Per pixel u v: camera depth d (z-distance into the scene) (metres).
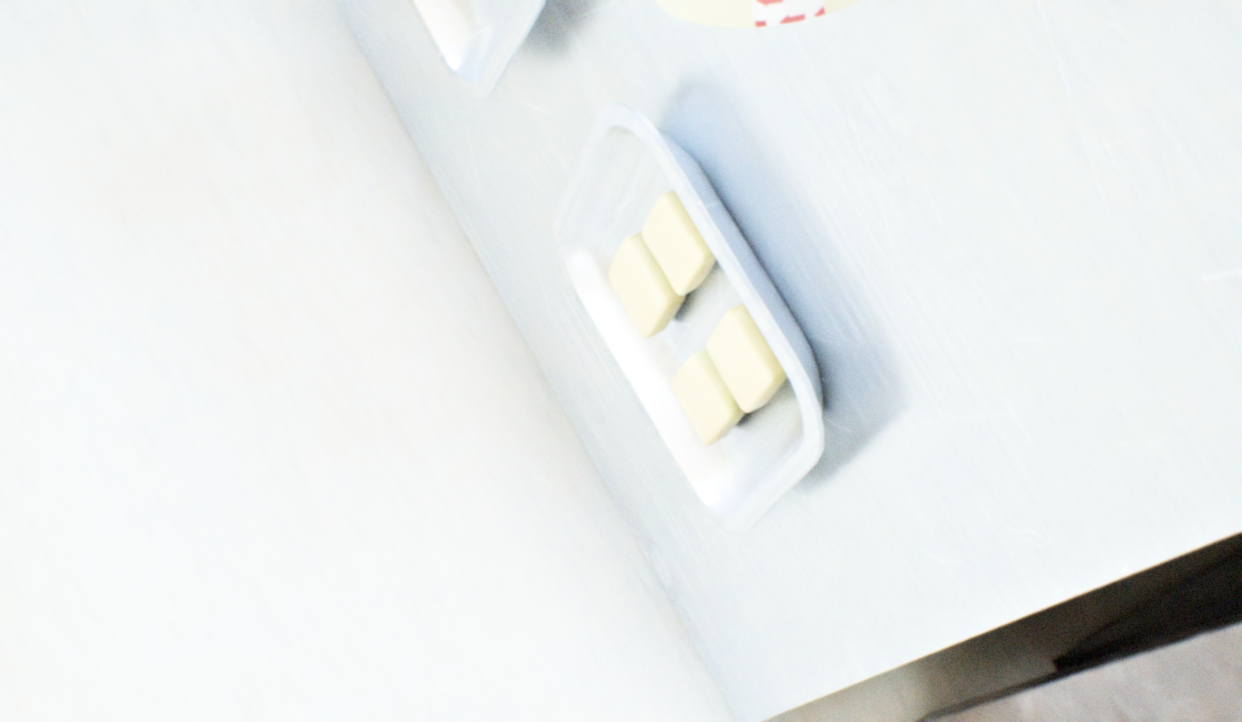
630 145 0.609
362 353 0.785
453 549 0.772
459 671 0.760
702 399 0.634
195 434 0.761
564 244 0.671
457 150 0.769
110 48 0.794
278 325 0.780
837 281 0.551
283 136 0.801
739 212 0.584
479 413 0.789
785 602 0.683
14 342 0.755
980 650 0.811
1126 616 0.797
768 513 0.662
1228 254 0.406
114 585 0.739
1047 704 0.687
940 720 0.766
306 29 0.816
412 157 0.811
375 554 0.765
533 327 0.782
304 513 0.763
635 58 0.600
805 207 0.549
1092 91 0.420
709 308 0.629
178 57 0.800
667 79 0.588
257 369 0.773
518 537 0.779
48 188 0.773
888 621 0.618
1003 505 0.526
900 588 0.601
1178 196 0.411
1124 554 0.487
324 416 0.774
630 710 0.771
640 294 0.640
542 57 0.660
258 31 0.810
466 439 0.785
